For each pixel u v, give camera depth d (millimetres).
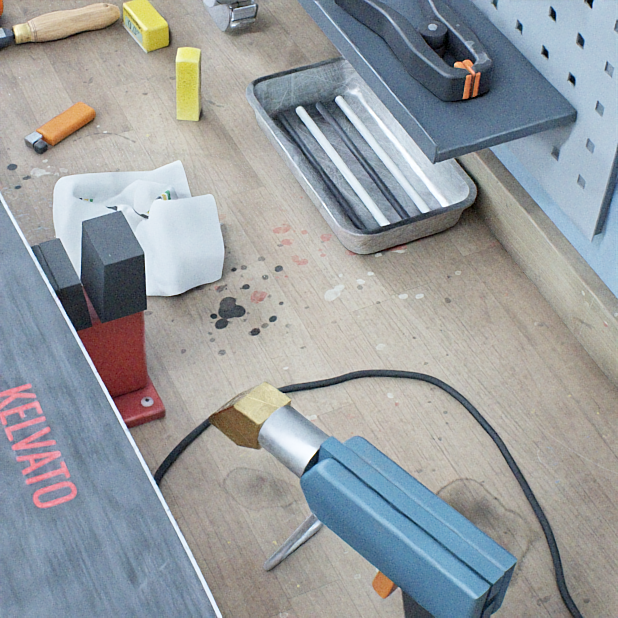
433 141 984
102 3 1433
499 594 804
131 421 1047
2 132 1316
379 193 1247
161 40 1404
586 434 1045
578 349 1109
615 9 939
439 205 1235
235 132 1313
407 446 1040
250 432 894
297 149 1293
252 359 1105
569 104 1028
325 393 1079
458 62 1023
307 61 1396
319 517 868
